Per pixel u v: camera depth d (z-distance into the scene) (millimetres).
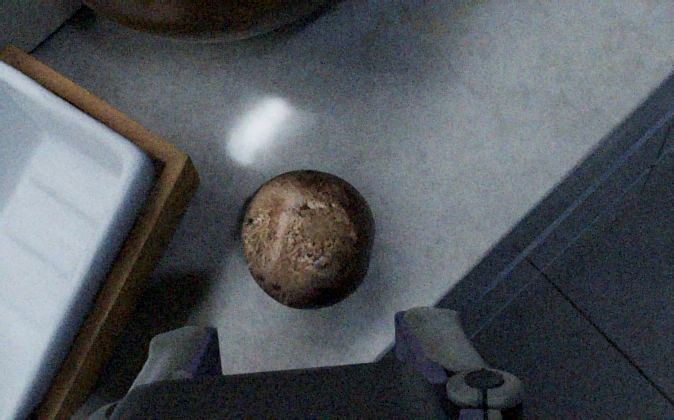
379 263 270
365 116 276
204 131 300
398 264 267
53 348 259
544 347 1114
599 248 1098
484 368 122
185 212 300
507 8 261
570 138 250
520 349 1126
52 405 271
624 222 1089
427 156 267
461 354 129
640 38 245
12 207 301
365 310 270
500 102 259
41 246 292
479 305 532
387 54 275
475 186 260
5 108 287
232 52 298
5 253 302
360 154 276
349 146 277
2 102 285
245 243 255
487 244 257
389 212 270
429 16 271
